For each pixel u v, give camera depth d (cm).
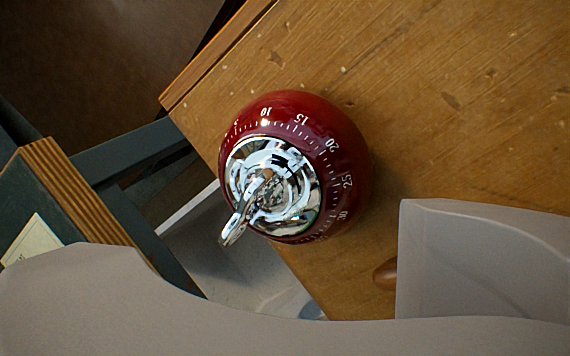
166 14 84.1
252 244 125.6
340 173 24.4
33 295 7.4
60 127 105.0
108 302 6.6
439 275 11.1
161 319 6.1
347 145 24.6
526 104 23.1
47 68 100.5
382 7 24.3
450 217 10.6
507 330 5.7
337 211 25.0
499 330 5.7
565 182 23.5
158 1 83.8
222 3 78.9
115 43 90.9
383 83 25.5
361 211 26.5
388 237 28.6
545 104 22.7
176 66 86.9
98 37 92.1
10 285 8.2
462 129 24.7
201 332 5.7
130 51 90.1
